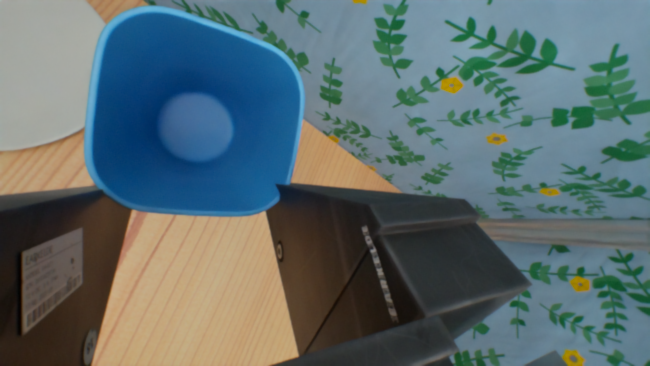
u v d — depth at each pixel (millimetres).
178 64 121
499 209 439
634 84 202
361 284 51
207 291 332
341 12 246
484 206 450
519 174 344
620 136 243
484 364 397
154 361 296
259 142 138
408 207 50
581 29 186
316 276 70
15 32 269
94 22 297
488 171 364
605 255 356
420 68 264
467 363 414
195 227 335
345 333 57
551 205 374
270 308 369
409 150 394
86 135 75
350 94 338
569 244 389
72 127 274
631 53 186
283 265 99
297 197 84
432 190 473
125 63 91
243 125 166
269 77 114
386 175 493
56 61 282
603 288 342
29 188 265
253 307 357
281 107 117
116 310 286
